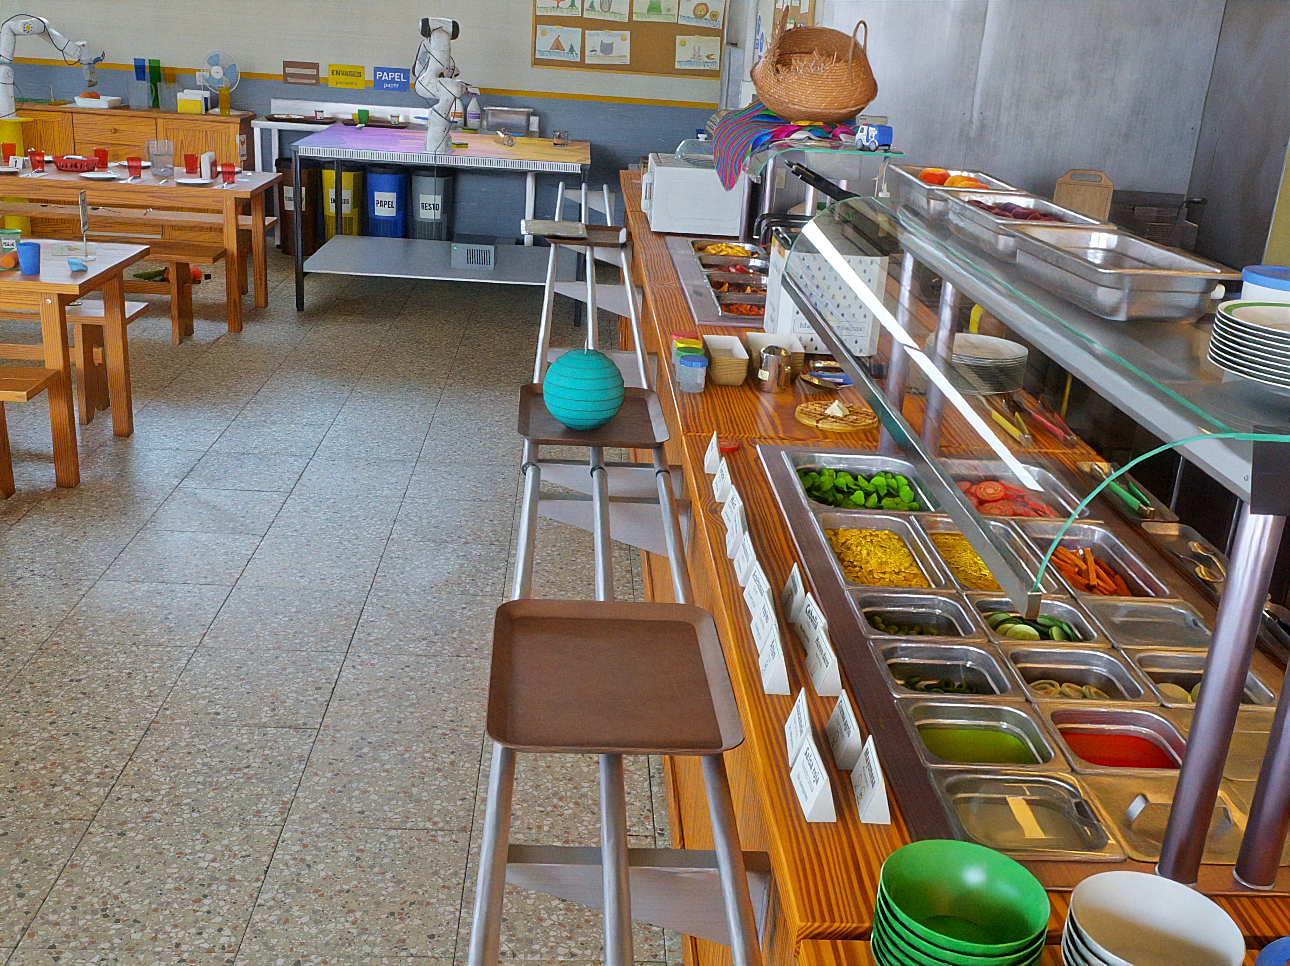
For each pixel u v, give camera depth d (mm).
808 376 3043
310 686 3371
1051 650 1790
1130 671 1738
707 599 2327
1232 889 1308
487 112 8598
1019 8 5364
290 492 4666
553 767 3087
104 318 5066
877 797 1375
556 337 7132
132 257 4785
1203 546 2195
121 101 8725
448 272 7461
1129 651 1795
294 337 6753
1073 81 5475
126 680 3338
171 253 6332
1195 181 5592
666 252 4658
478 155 7112
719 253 4647
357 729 3190
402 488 4779
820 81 3926
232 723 3176
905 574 2064
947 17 5363
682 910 1505
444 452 5189
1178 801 1290
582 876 1482
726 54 8570
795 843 1343
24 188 6482
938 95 5467
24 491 4505
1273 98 4996
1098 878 1151
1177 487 4301
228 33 8613
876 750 1527
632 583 4123
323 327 6996
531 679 1784
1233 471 1208
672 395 2921
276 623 3693
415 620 3769
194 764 2999
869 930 1231
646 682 1797
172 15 8560
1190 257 1573
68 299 4452
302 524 4392
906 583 2024
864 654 1747
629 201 5861
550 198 9076
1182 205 5213
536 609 1976
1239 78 5259
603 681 1792
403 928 2518
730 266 4514
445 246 8246
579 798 2973
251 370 6116
